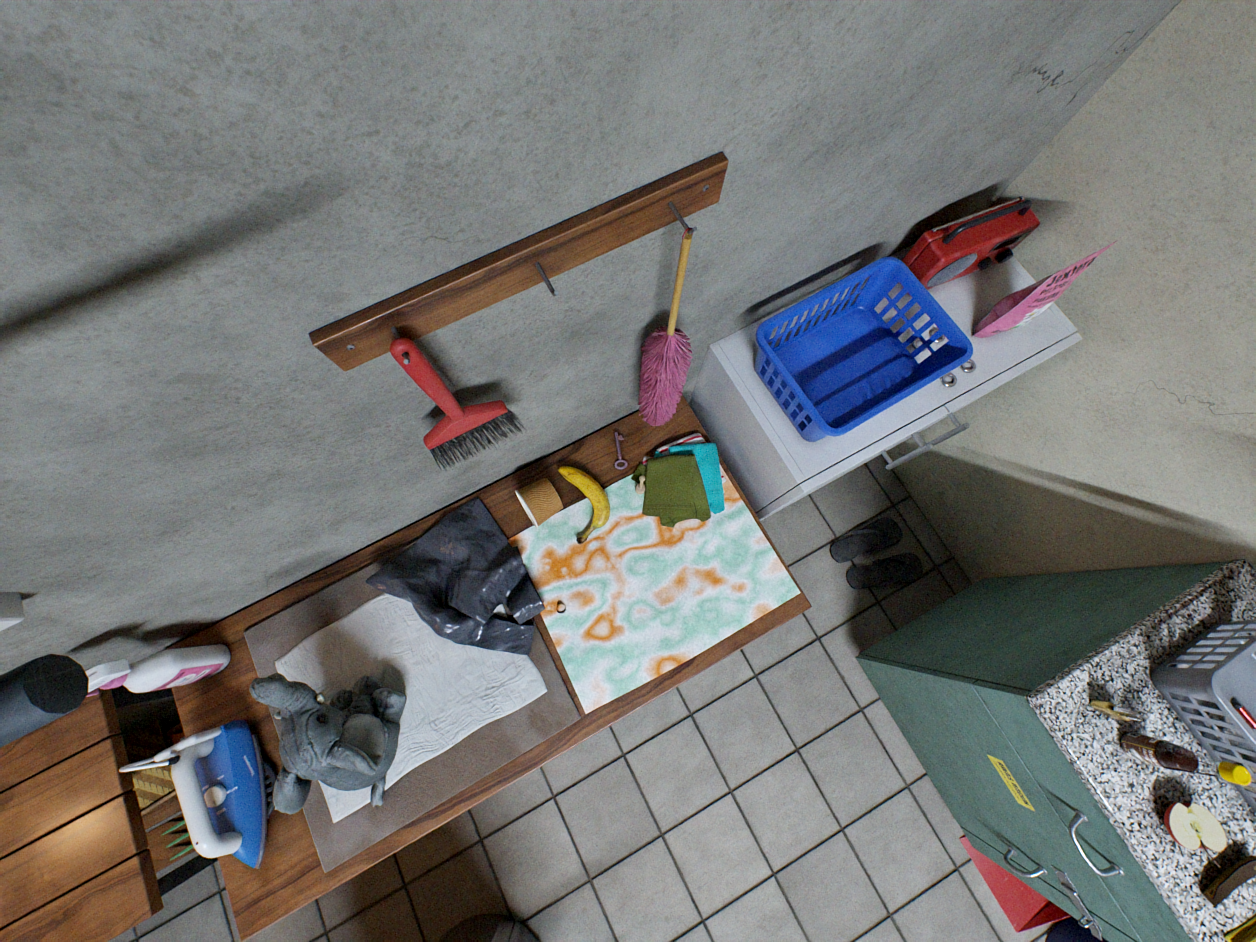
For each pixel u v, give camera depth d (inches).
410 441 30.94
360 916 60.84
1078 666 37.35
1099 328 41.53
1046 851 45.13
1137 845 34.11
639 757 65.39
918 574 70.92
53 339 14.89
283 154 13.55
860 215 33.84
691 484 43.06
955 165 34.21
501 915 60.17
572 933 60.37
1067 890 44.55
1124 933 40.42
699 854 62.51
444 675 39.99
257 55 11.49
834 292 37.17
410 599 38.94
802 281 39.03
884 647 62.66
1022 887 61.45
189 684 40.18
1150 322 38.20
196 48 10.90
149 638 38.06
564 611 41.52
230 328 17.53
